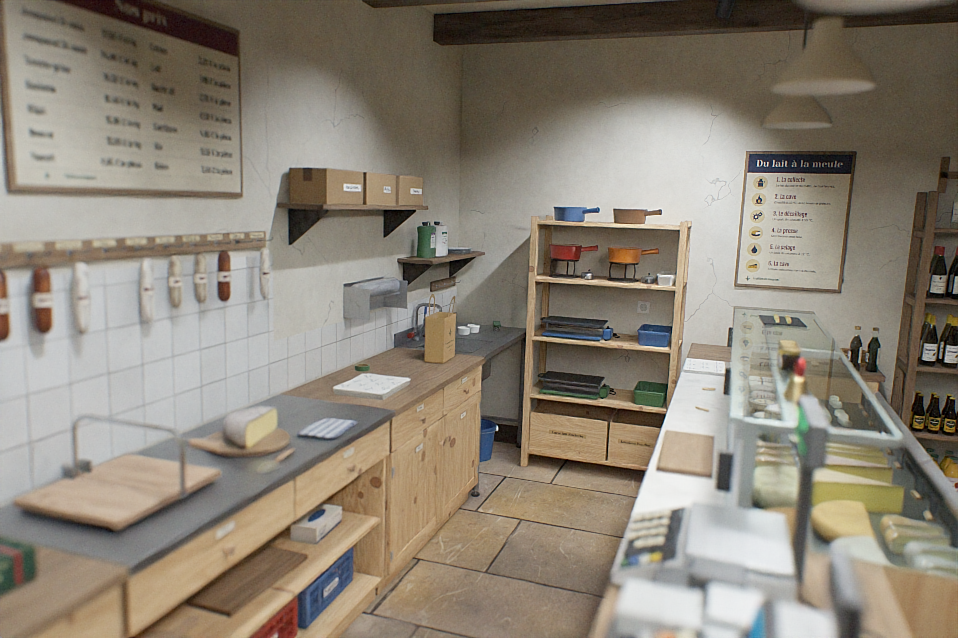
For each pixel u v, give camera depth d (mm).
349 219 3952
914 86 4434
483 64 5279
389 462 3287
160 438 2749
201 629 2420
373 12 4020
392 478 3305
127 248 2508
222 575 2761
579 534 4100
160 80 2585
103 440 2498
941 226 4486
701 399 3572
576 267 5256
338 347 3946
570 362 5366
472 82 5324
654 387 5069
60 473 2348
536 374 5465
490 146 5344
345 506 3348
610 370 5276
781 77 1980
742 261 4867
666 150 4946
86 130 2314
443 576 3596
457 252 5069
